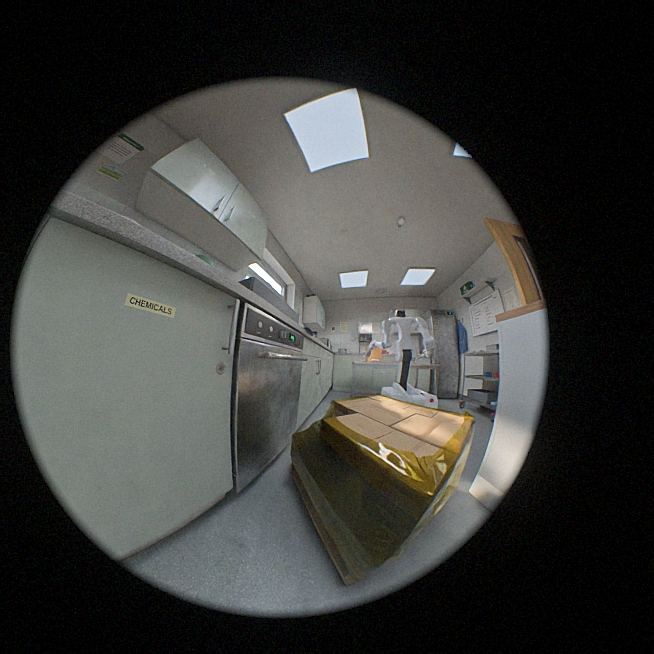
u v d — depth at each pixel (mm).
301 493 421
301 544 187
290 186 863
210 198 451
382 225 1077
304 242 1698
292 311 809
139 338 177
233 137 345
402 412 415
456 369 1361
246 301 427
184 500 190
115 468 94
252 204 745
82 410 76
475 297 885
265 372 525
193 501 210
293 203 1073
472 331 1038
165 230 504
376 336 2887
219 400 348
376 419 393
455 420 230
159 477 163
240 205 646
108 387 123
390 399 626
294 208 1141
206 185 400
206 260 356
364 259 1796
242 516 291
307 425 1204
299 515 312
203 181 376
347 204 960
